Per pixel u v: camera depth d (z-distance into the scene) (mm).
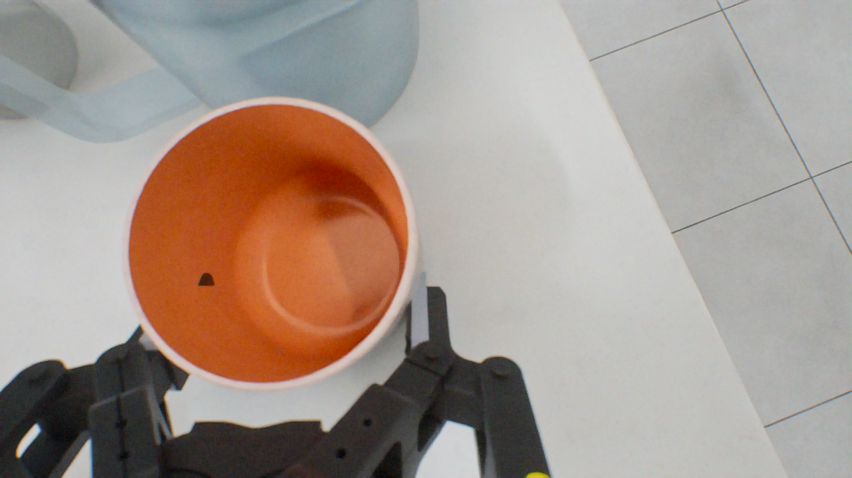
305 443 106
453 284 198
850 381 872
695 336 193
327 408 192
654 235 199
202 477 98
